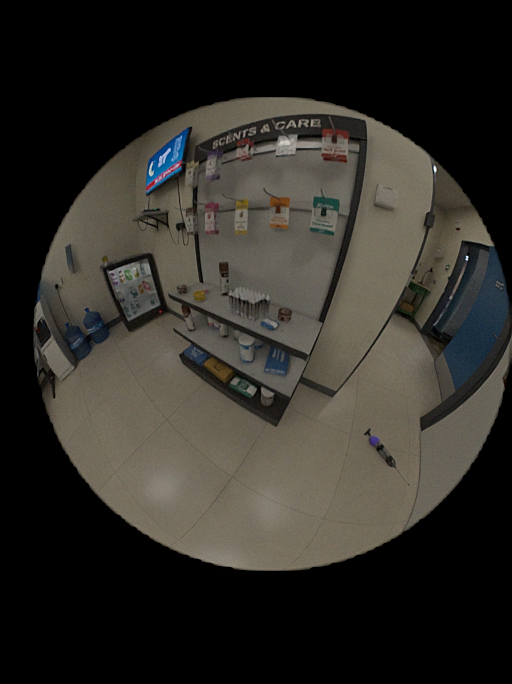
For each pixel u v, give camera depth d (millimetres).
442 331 1939
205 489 500
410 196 269
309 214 493
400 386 1172
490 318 459
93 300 1051
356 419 921
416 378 1257
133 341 1284
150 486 403
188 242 937
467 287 1241
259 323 659
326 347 857
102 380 824
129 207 947
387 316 582
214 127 302
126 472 397
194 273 1094
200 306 736
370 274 534
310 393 1097
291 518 415
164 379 1019
